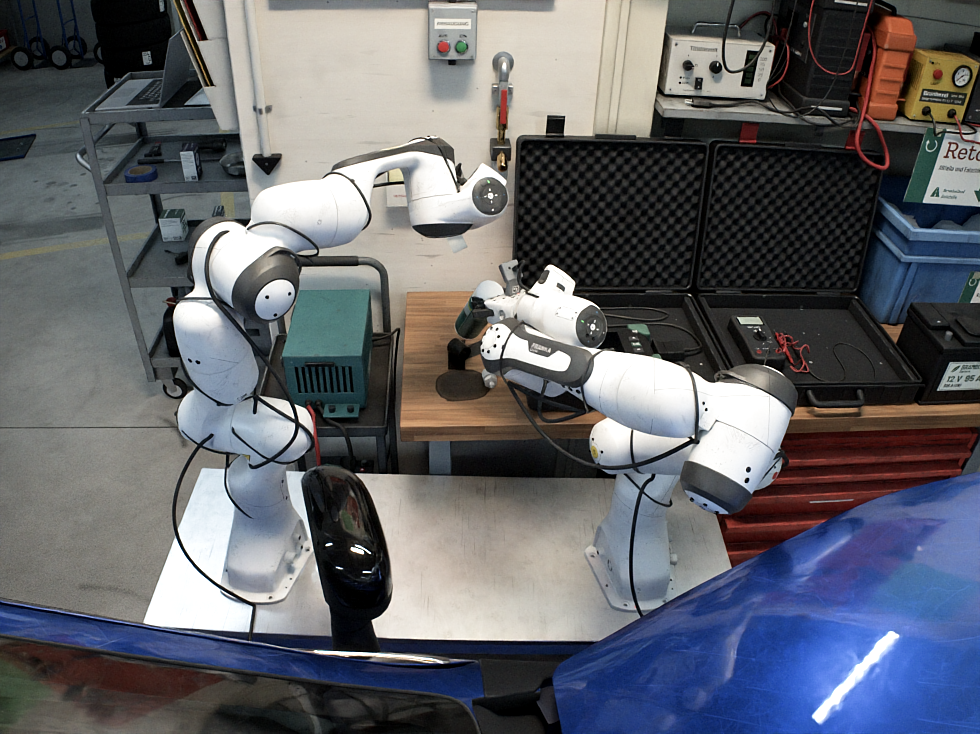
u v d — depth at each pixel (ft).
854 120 5.776
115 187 7.839
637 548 4.761
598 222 6.157
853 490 6.171
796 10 5.688
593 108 5.956
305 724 3.442
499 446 8.132
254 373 4.062
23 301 11.612
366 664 3.325
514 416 5.449
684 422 3.323
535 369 3.861
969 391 5.671
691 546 5.207
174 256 9.151
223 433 4.257
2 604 2.652
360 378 5.940
